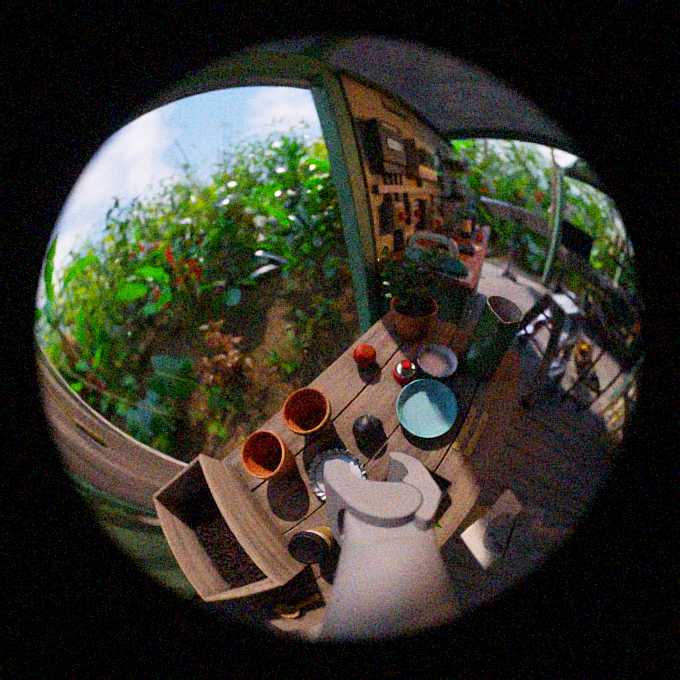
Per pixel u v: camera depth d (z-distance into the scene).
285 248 1.696
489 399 0.324
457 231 1.112
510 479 0.502
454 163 0.762
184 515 0.162
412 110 0.359
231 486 0.233
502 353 0.294
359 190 0.521
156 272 1.378
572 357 0.761
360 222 0.601
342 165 0.436
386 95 0.249
